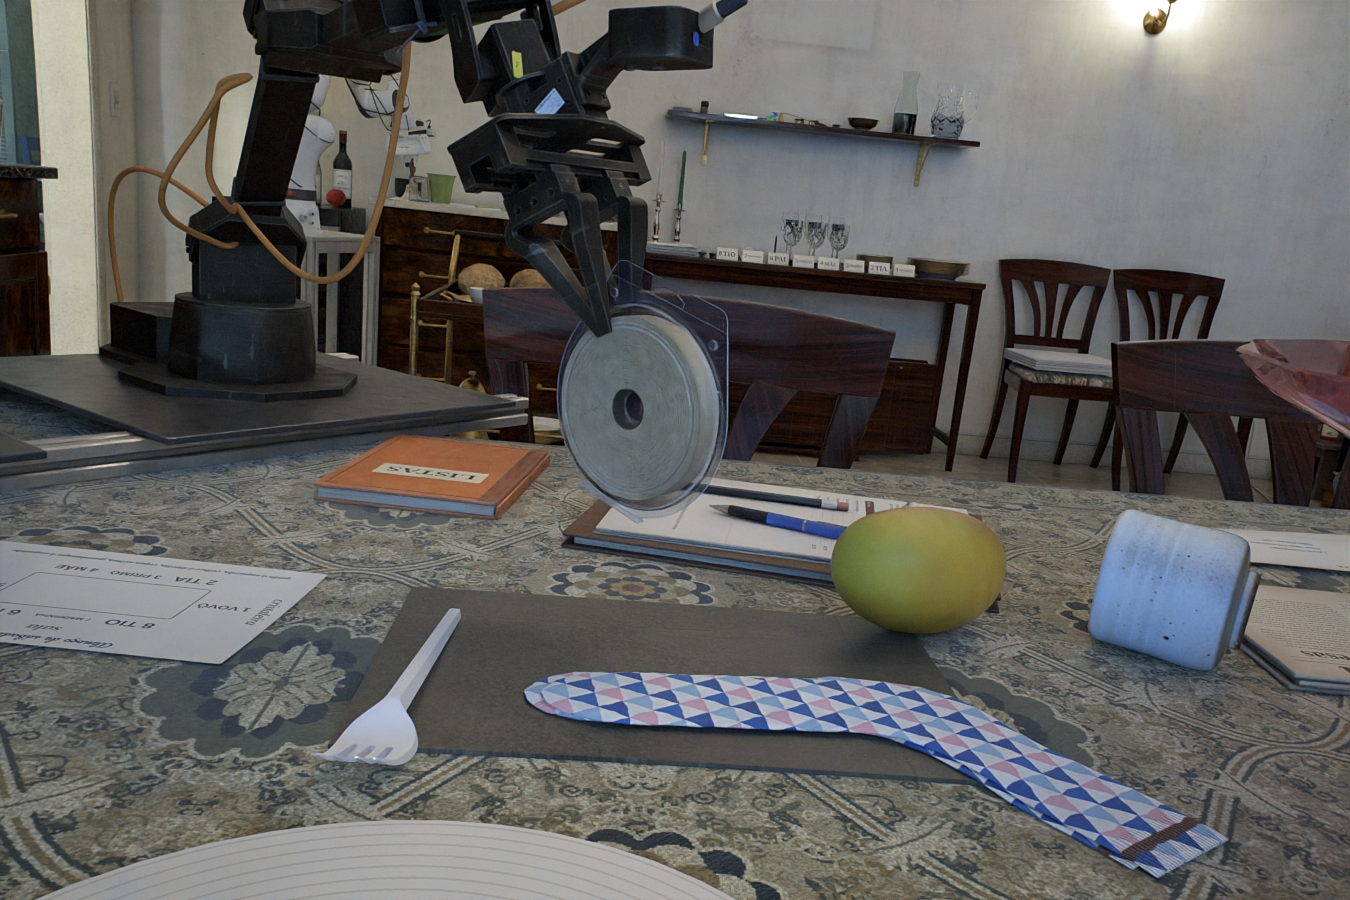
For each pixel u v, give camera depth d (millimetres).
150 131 4833
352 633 666
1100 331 5302
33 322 3123
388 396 1180
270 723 553
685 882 451
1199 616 705
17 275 3014
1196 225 5219
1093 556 986
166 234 4930
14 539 768
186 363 1121
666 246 4682
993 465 5193
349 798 495
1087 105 5064
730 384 4947
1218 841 528
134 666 600
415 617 691
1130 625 729
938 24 4943
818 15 4901
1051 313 5145
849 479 1166
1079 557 978
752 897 453
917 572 694
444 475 975
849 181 5067
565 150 682
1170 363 1511
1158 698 694
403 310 4598
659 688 614
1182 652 720
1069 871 496
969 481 1201
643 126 4955
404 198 4675
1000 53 4988
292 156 1057
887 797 540
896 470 4886
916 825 519
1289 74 5094
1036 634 780
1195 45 5038
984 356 5292
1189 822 540
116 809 472
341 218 4497
